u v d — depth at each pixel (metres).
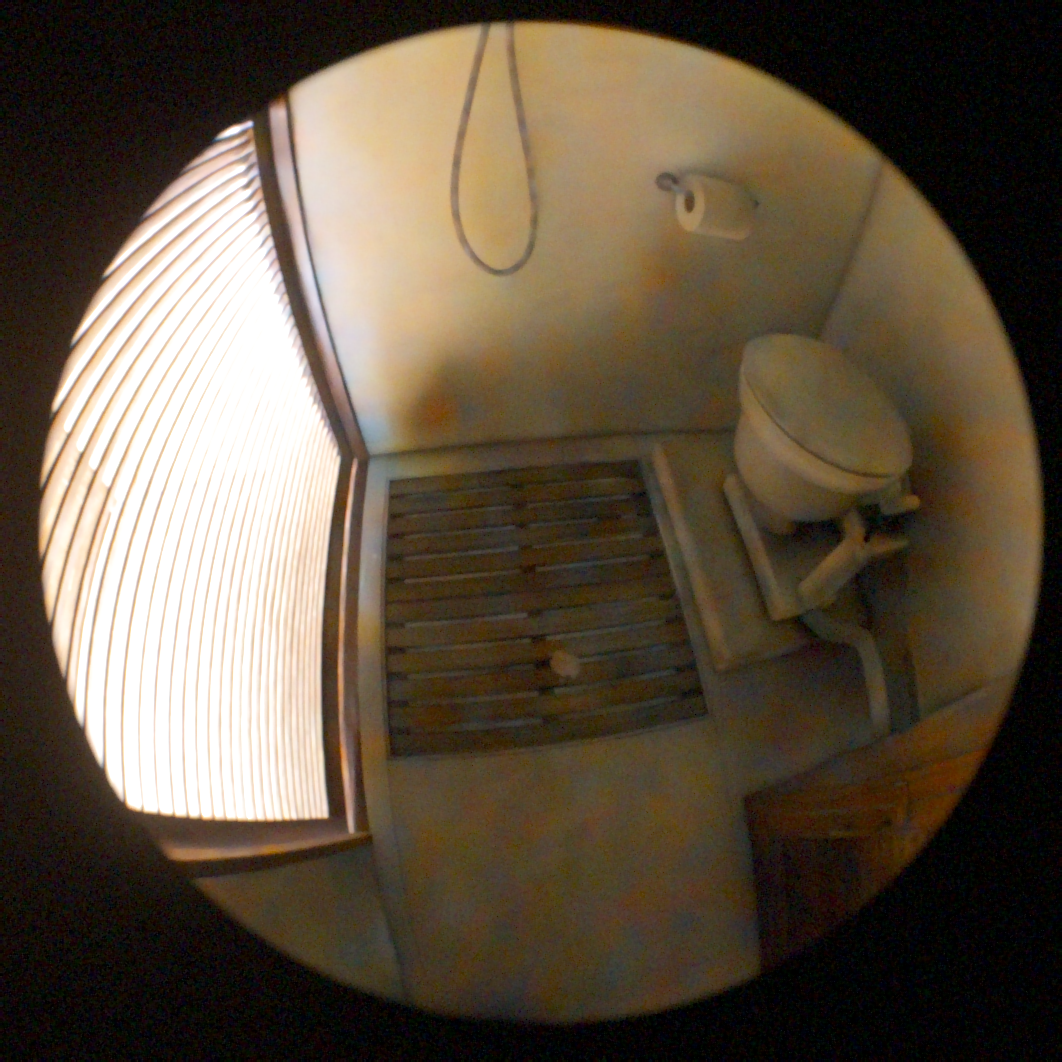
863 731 0.754
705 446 1.072
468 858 0.634
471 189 0.590
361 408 0.964
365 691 0.793
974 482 0.512
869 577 0.848
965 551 0.546
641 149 0.544
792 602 0.795
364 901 0.491
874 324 0.709
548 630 0.885
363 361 0.857
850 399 0.622
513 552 0.973
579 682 0.831
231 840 0.296
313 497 0.787
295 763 0.542
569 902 0.591
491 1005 0.437
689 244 0.717
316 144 0.442
